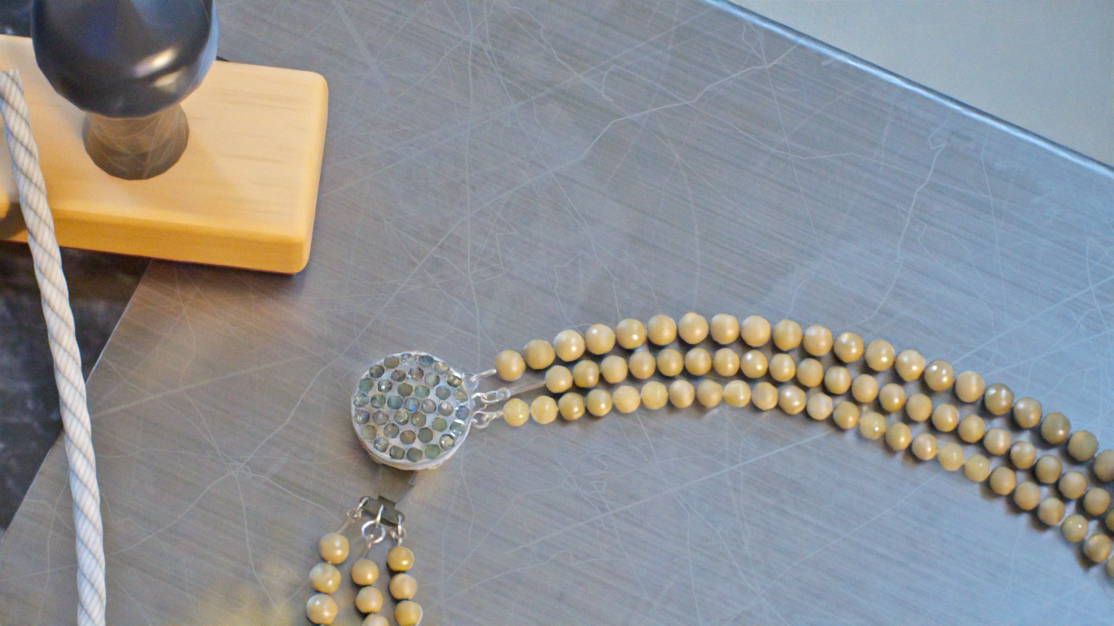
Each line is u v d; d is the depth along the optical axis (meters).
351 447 0.568
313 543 0.561
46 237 0.552
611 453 0.571
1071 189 0.594
